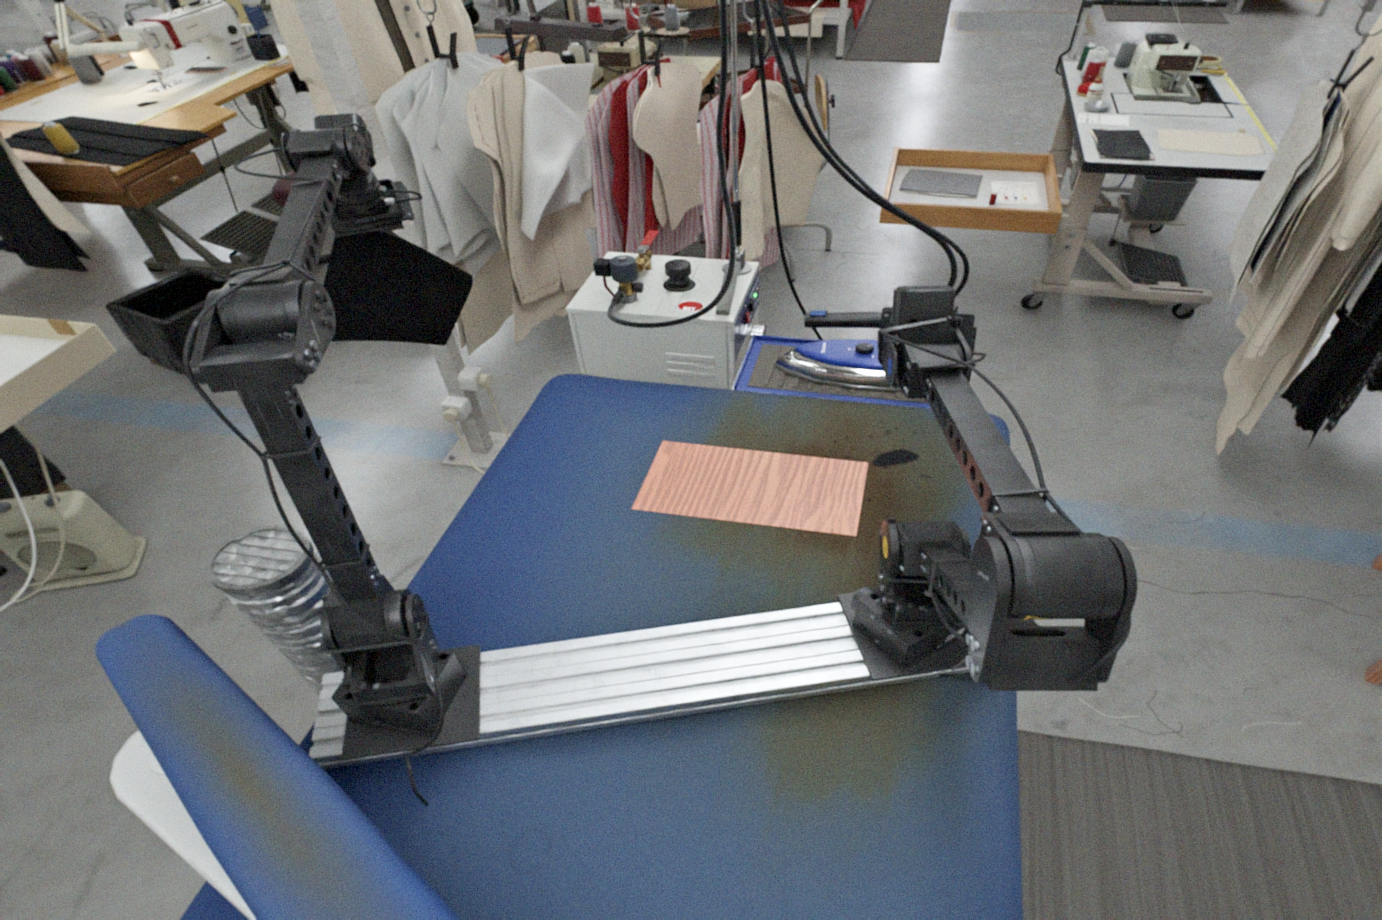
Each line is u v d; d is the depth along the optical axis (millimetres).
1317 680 1947
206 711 833
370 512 2452
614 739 987
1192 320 3144
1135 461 2545
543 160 2115
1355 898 1576
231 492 2533
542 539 1239
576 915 839
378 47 2018
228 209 4124
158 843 1716
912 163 3187
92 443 2731
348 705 918
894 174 3134
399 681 889
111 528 2230
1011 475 667
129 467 2634
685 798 930
